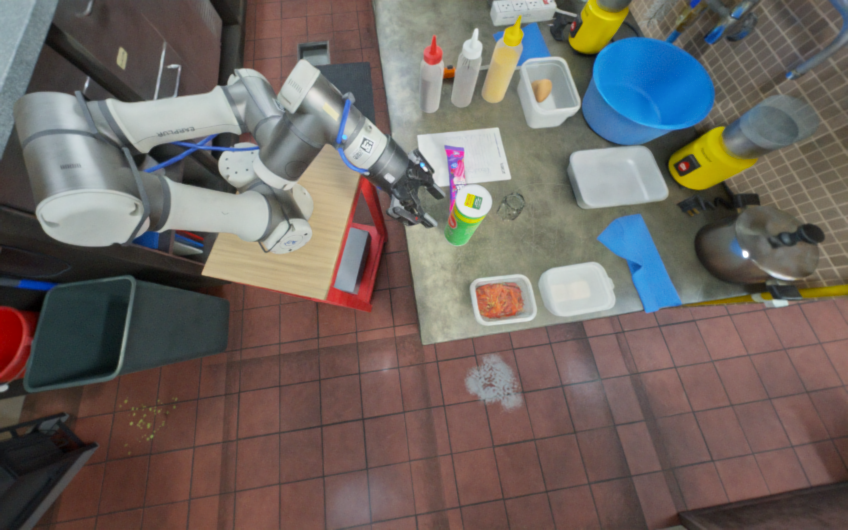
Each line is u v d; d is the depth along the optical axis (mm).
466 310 586
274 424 1198
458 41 825
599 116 676
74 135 270
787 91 558
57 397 1230
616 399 1229
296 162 352
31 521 1068
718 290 599
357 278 1156
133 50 1028
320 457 1162
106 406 1219
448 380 1252
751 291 599
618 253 618
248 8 1992
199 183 1445
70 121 275
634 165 690
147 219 293
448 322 578
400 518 1100
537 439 1182
